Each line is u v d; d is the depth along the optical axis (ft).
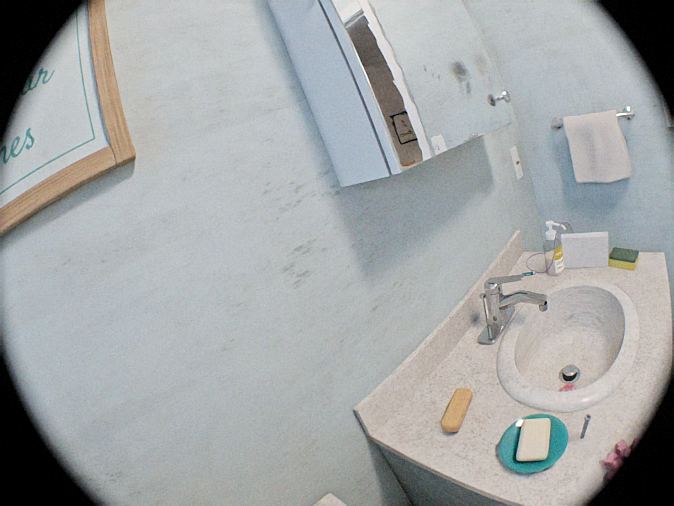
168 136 1.142
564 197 3.334
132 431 0.990
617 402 1.065
